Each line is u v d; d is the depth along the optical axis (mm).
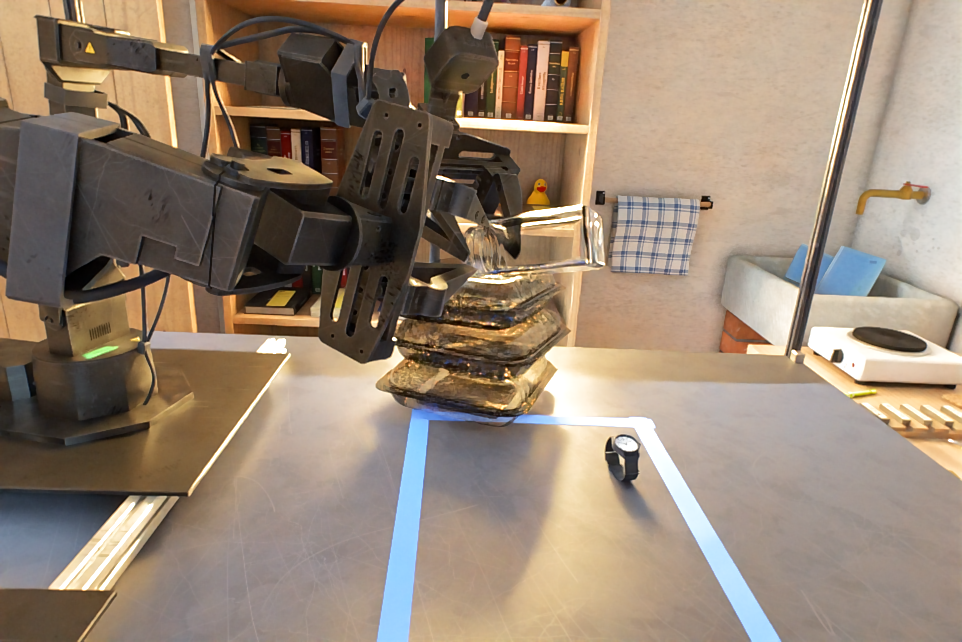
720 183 1961
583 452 805
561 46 1690
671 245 1935
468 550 613
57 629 455
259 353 972
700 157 1934
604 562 607
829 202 1080
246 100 1714
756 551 634
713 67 1849
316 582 562
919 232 1734
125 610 521
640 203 1904
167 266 257
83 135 234
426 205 359
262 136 1750
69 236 239
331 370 1013
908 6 1806
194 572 566
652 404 952
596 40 1484
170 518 637
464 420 871
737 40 1826
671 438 852
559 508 687
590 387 1001
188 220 249
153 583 551
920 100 1751
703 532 659
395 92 567
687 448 828
